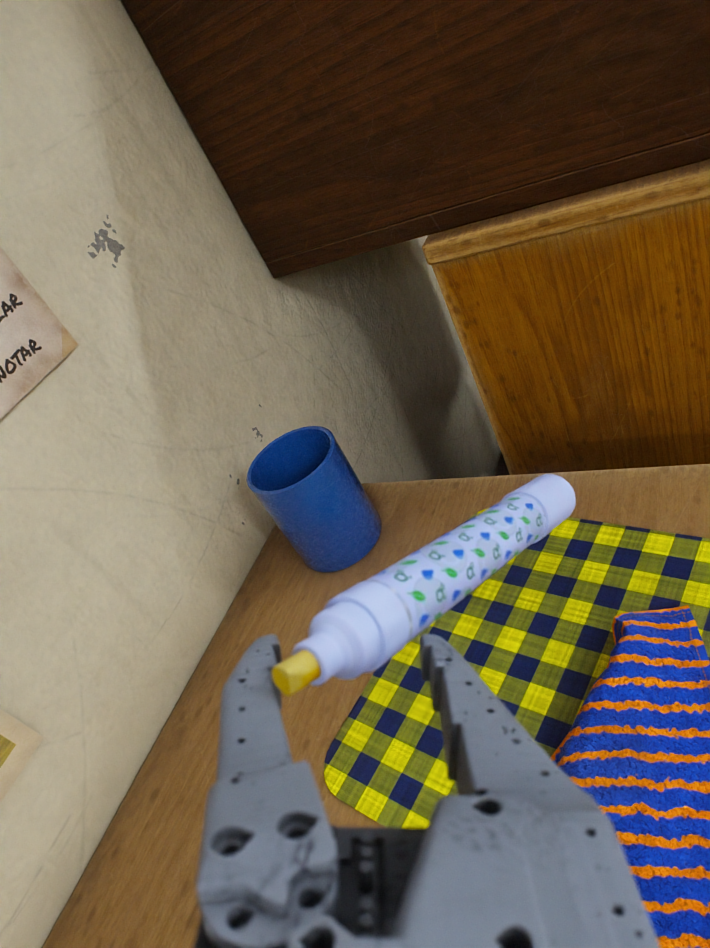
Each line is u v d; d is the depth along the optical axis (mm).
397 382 894
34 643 422
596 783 321
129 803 466
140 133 520
